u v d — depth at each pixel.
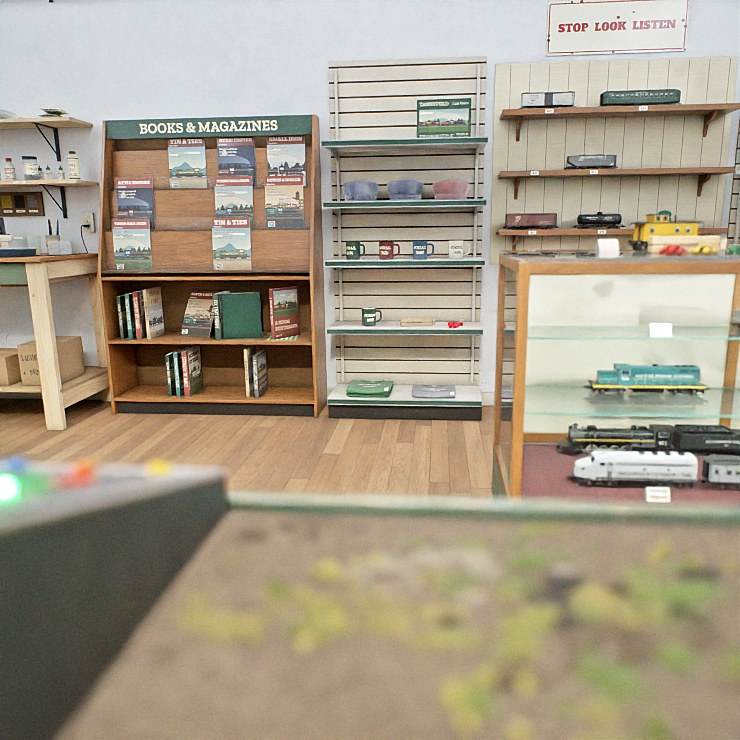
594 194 3.431
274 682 0.322
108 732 0.291
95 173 3.668
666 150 3.350
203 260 3.467
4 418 3.587
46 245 3.644
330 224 3.608
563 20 3.268
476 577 0.416
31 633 0.264
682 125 3.317
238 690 0.317
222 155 3.503
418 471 2.740
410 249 3.583
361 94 3.428
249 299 3.527
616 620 0.368
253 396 3.619
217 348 3.818
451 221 3.529
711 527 0.482
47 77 3.574
